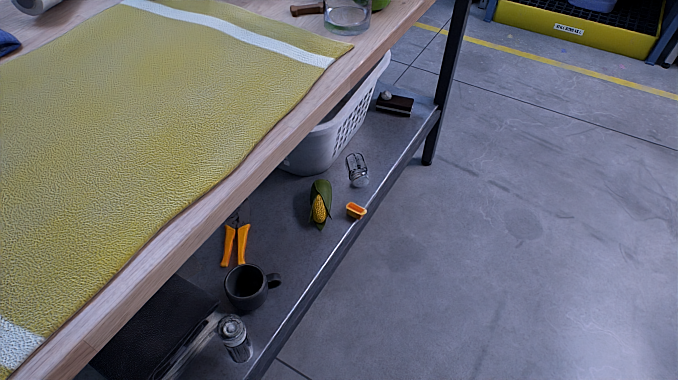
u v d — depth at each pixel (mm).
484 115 1907
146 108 553
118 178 474
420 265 1399
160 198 454
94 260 403
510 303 1313
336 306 1302
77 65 618
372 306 1303
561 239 1471
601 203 1578
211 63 624
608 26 2184
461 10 1216
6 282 389
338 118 1055
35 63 619
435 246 1448
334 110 1441
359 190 1213
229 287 962
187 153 500
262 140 522
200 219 442
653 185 1639
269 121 537
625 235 1484
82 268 398
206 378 875
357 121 1312
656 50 2127
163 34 676
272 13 732
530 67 2160
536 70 2143
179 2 745
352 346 1222
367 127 1391
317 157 1164
